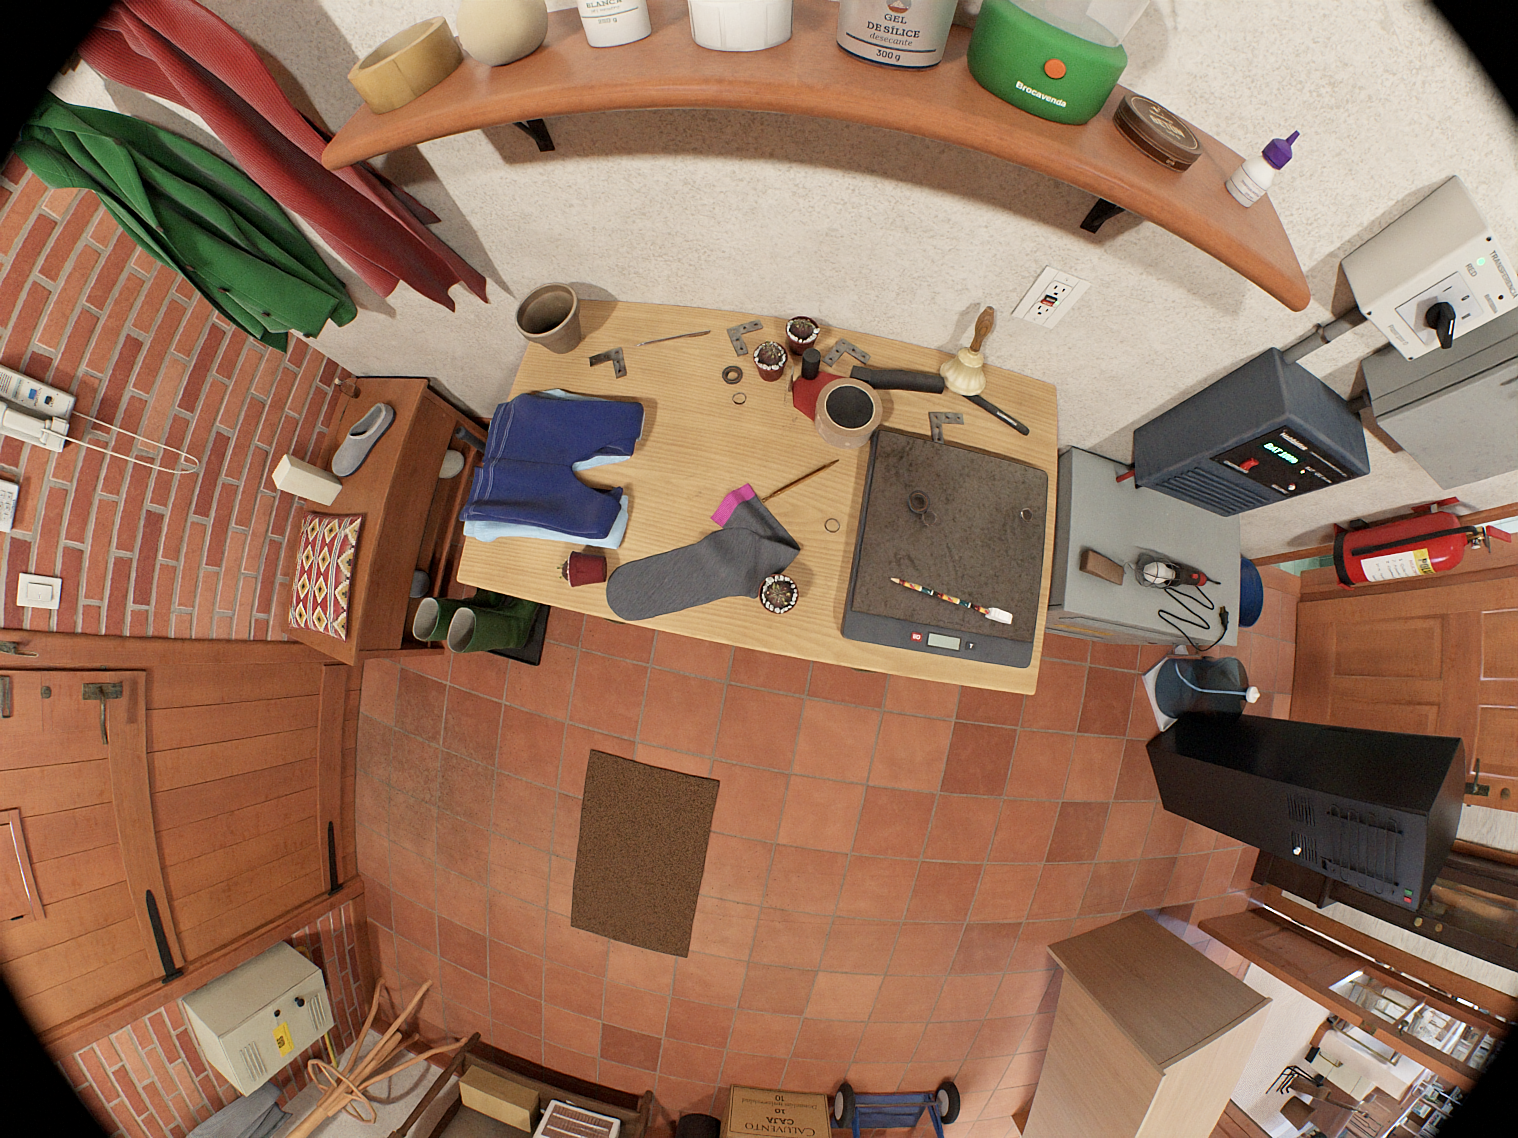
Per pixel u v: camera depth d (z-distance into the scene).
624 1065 1.260
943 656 0.684
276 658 1.003
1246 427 0.490
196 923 0.536
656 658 1.473
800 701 1.457
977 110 0.205
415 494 1.212
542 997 1.301
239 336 0.689
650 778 1.416
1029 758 1.428
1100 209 0.370
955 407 0.733
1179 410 0.650
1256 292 0.362
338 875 1.213
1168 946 1.063
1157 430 0.714
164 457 0.558
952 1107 1.073
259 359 0.779
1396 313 0.194
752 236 0.572
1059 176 0.220
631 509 0.711
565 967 1.323
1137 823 1.386
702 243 0.599
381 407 1.042
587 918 1.348
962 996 1.308
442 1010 1.265
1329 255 0.246
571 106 0.223
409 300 0.764
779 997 1.317
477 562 0.701
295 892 0.984
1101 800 1.404
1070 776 1.417
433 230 0.559
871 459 0.686
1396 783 0.453
